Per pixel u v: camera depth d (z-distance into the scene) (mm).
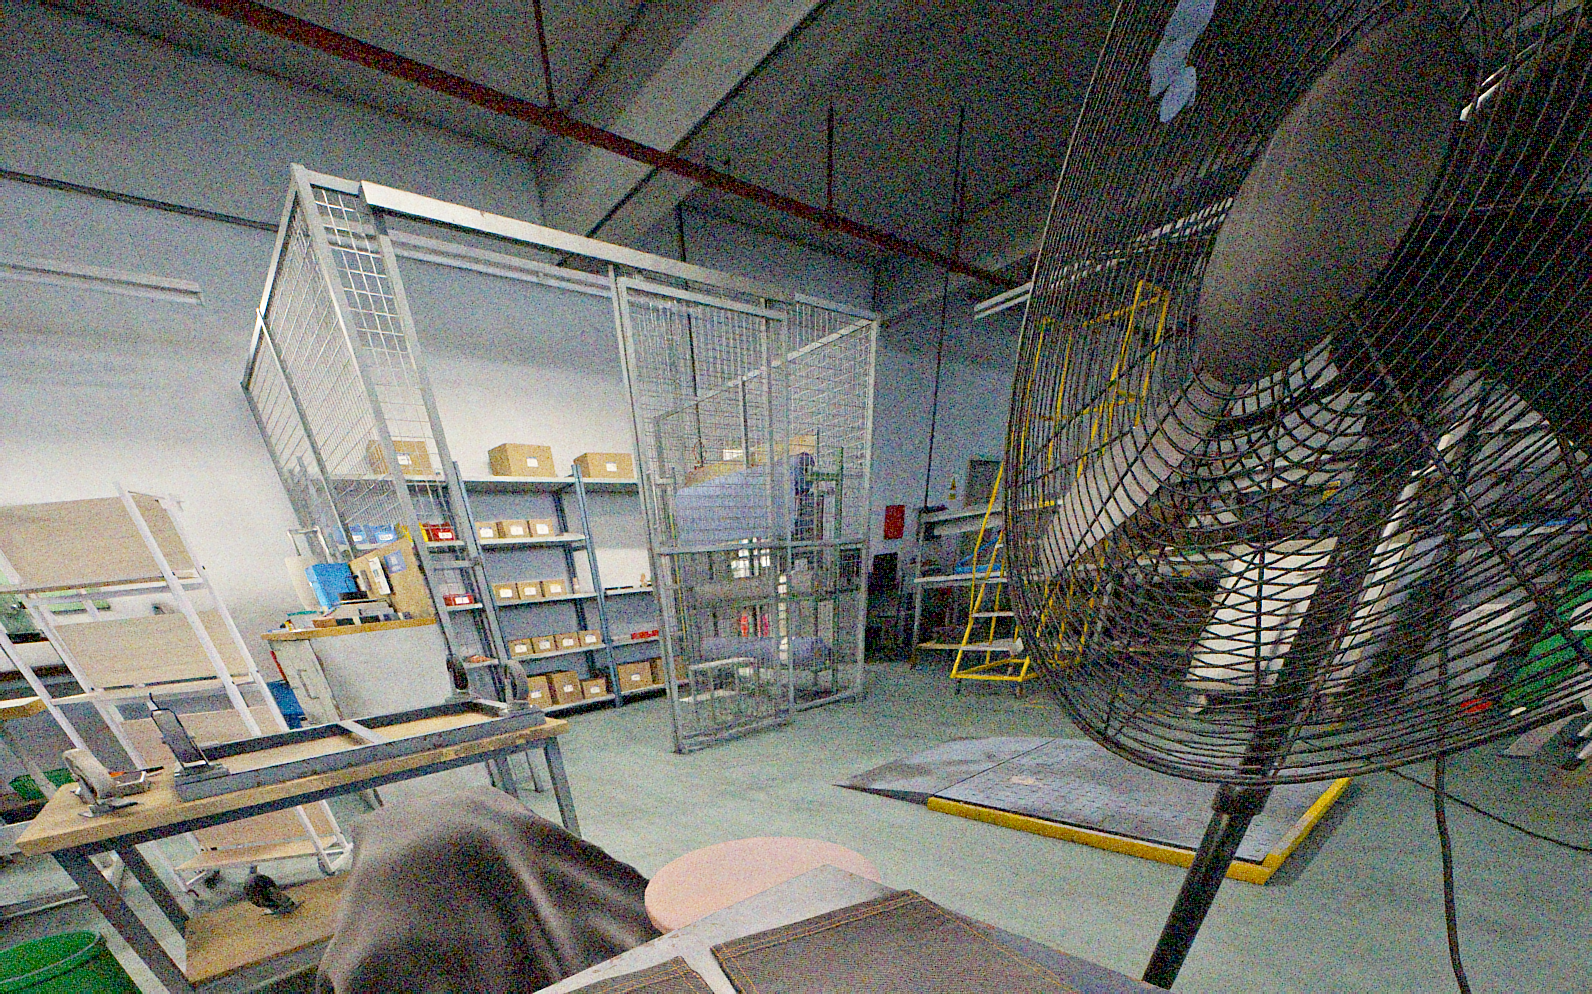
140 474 3491
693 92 3054
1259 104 3874
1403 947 1459
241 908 1767
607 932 1145
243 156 3272
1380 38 360
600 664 5762
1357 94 372
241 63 3141
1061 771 2655
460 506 2564
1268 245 428
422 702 2792
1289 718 648
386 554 2772
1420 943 1467
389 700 2703
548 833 1181
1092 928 1653
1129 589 4915
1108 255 633
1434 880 1712
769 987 267
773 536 3590
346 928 1074
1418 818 2069
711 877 716
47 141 2894
